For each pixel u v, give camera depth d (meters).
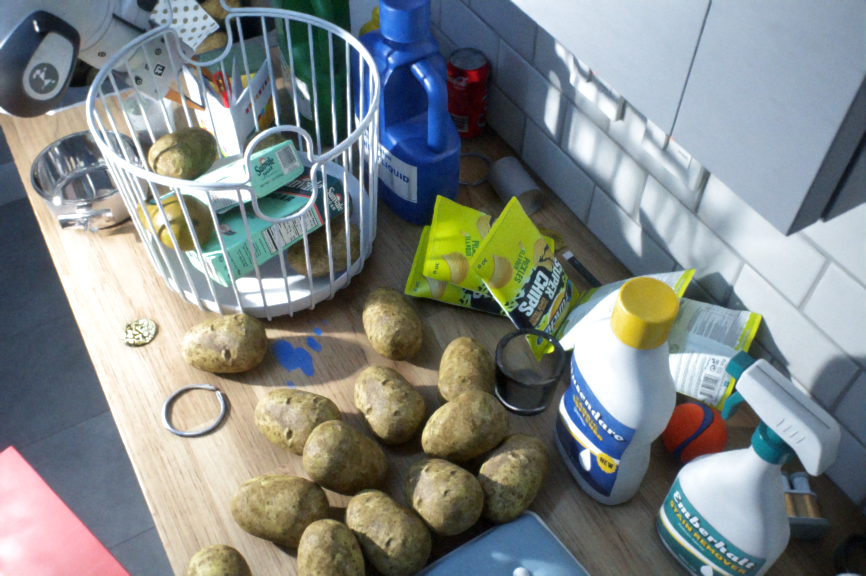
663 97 0.359
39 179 1.067
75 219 1.017
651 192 0.930
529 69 1.055
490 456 0.817
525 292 0.904
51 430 1.907
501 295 0.893
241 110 1.070
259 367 0.934
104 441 1.891
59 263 1.030
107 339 0.956
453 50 1.217
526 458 0.799
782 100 0.302
